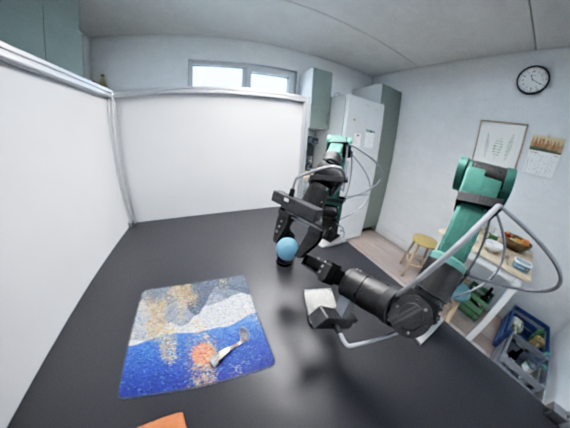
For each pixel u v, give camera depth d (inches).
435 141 66.22
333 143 22.00
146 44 46.38
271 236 31.72
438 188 68.69
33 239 9.07
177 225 32.70
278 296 19.47
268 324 15.96
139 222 32.29
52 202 11.67
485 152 47.30
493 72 37.15
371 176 85.31
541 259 32.22
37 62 7.24
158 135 28.28
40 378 5.96
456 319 46.18
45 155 10.58
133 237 27.02
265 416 8.52
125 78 48.63
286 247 16.79
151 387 8.75
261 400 9.53
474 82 44.29
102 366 8.81
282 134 38.35
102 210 21.35
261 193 42.06
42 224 10.24
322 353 13.31
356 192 85.28
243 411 8.68
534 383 16.97
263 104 34.03
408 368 11.21
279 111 35.93
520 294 37.40
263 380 10.95
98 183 20.52
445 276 7.08
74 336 9.94
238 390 10.02
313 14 42.12
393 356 12.46
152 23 39.23
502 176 6.75
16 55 5.36
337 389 10.36
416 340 13.40
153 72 52.46
